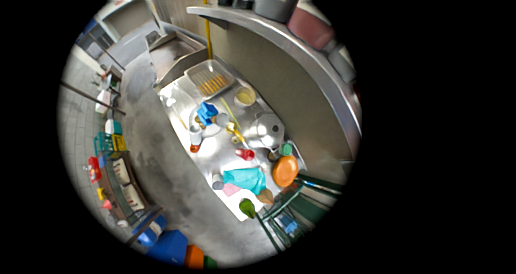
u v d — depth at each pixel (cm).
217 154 50.0
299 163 38.7
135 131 146.0
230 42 45.8
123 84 197.6
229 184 43.4
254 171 42.7
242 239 65.3
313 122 24.9
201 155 50.4
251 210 30.7
